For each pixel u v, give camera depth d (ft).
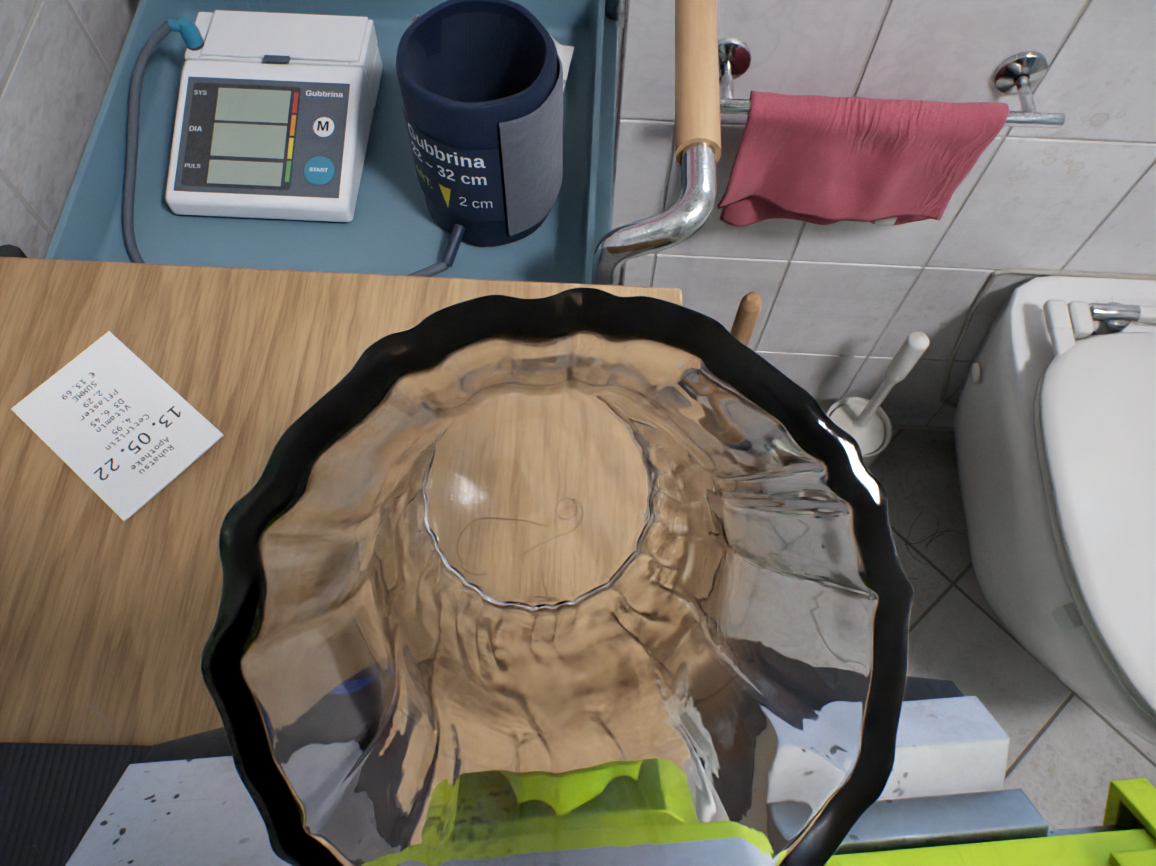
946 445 4.433
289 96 1.982
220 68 1.998
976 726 0.461
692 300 3.548
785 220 3.077
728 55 2.424
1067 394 2.881
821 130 2.384
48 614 1.221
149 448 1.323
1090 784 3.762
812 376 4.057
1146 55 2.390
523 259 1.969
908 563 4.169
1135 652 2.529
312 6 2.244
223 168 1.954
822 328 3.688
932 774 0.457
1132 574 2.617
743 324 3.118
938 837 0.437
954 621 4.054
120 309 1.433
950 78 2.491
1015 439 3.089
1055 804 3.727
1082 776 3.776
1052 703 3.903
